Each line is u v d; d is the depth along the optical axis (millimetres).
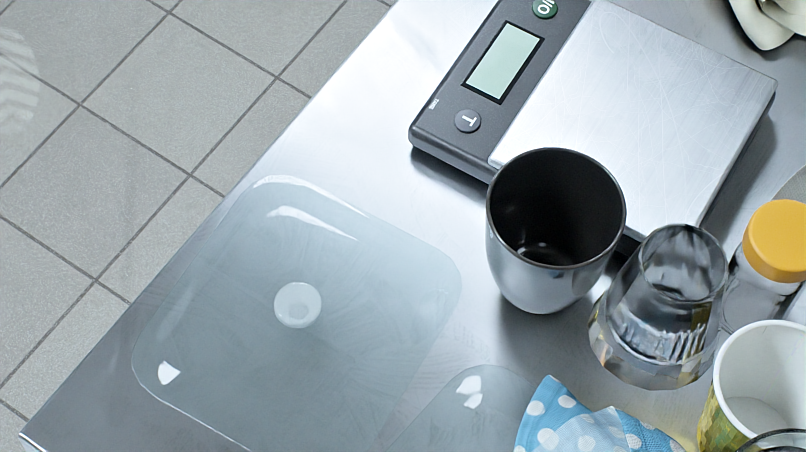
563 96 948
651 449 844
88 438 864
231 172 1996
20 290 1902
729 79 958
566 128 937
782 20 1014
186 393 880
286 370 888
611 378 891
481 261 928
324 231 936
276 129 2032
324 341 898
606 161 925
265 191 949
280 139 969
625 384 889
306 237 933
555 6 993
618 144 932
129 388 880
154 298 910
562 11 994
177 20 2119
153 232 1949
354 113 980
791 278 821
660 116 943
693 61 964
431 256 929
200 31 2110
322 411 876
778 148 974
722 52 1011
